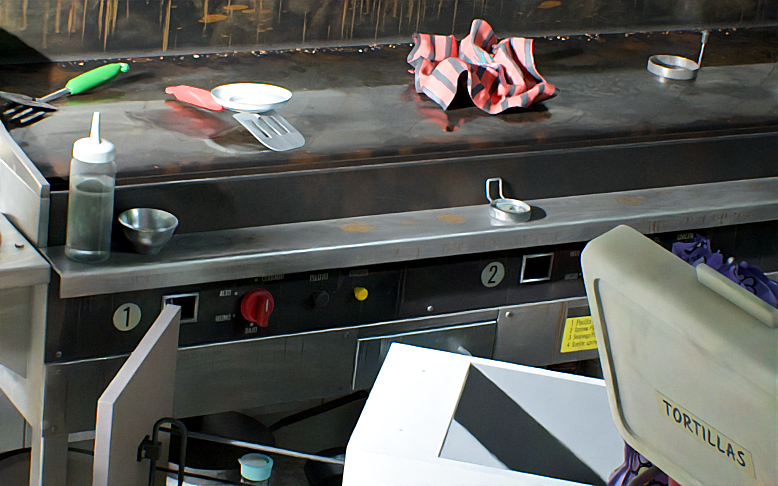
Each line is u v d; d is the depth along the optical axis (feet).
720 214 10.669
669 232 10.731
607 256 5.204
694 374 5.022
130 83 10.650
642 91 11.545
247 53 11.360
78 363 9.256
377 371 10.105
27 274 8.924
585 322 10.663
